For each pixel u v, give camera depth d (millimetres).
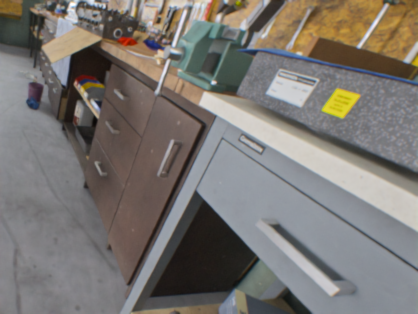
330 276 356
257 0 1269
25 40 6416
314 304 372
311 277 348
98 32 1539
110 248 1394
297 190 401
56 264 1249
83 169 1866
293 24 1103
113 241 1278
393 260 301
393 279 300
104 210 1408
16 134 2327
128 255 1125
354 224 334
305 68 407
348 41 923
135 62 1080
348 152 362
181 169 827
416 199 265
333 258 353
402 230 294
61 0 4145
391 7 820
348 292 330
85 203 1694
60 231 1438
